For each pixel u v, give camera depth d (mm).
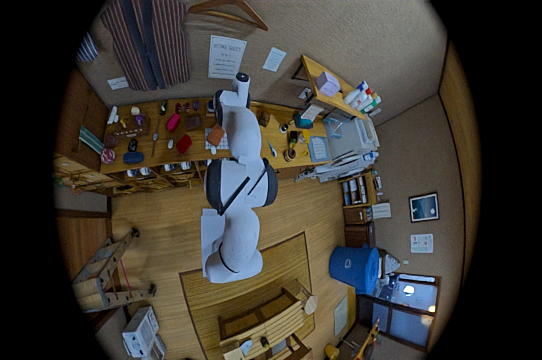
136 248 1015
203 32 446
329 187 2579
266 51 643
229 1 321
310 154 1260
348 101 783
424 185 1260
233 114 369
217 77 729
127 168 534
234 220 301
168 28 311
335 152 1415
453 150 767
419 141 1292
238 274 443
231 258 334
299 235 2038
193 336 1065
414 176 1426
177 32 349
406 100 1170
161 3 224
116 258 613
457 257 616
